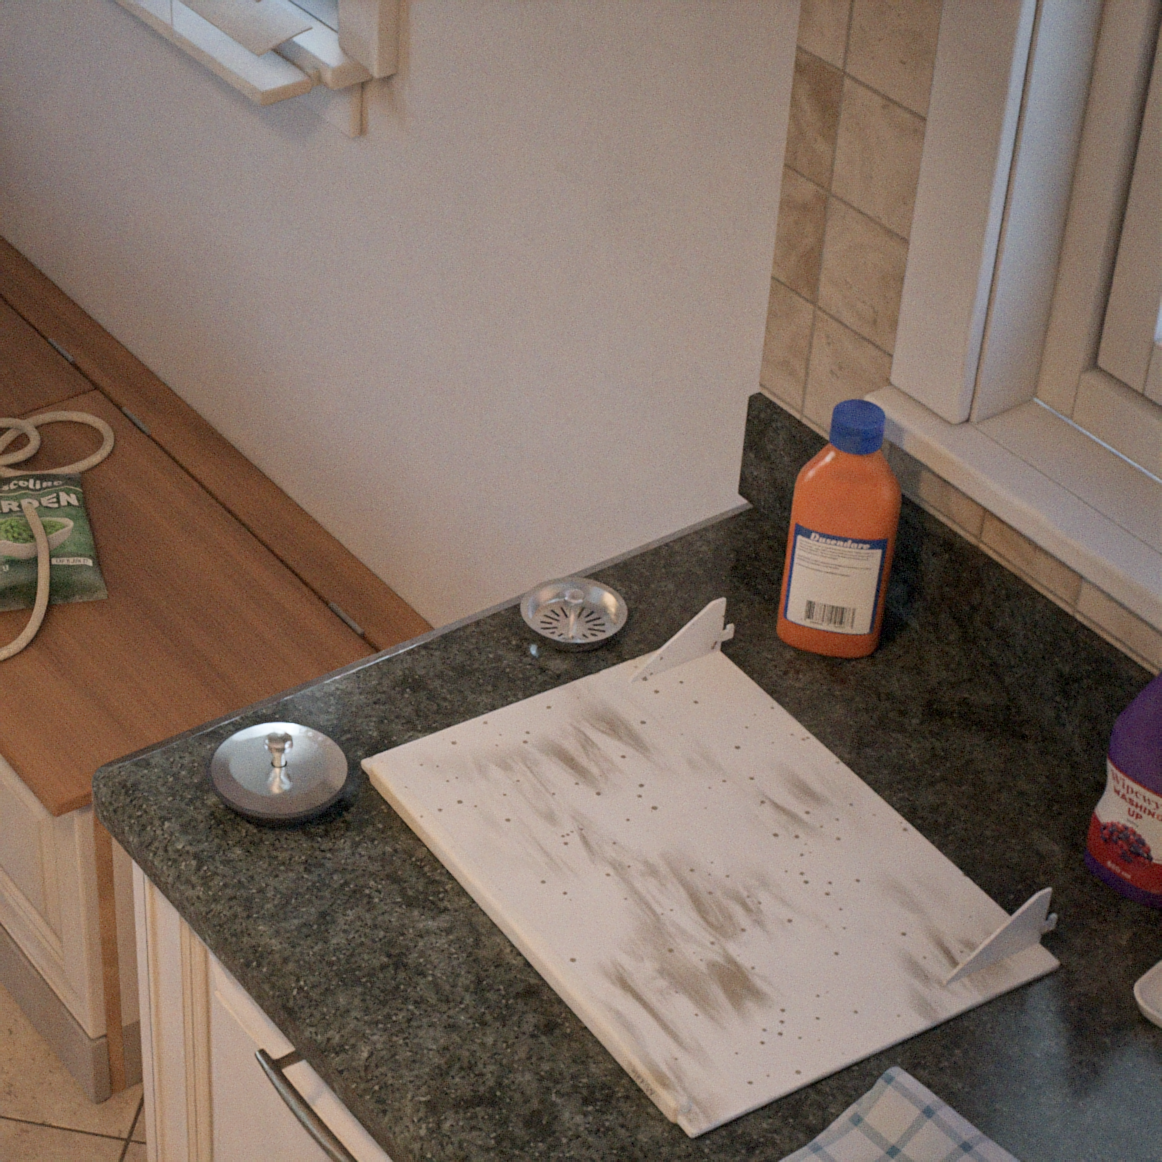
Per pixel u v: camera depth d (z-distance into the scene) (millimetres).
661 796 1992
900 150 1993
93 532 3054
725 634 2119
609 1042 1796
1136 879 1879
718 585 2203
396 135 2637
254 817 1988
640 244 2342
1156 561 1893
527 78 2409
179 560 3007
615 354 2432
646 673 2098
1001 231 1941
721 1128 1747
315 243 2852
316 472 3024
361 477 2935
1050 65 1866
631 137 2302
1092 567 1908
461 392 2691
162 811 2010
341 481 2979
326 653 2868
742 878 1920
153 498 3102
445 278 2646
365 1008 1845
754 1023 1808
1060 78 1879
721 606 2098
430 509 2825
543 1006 1840
